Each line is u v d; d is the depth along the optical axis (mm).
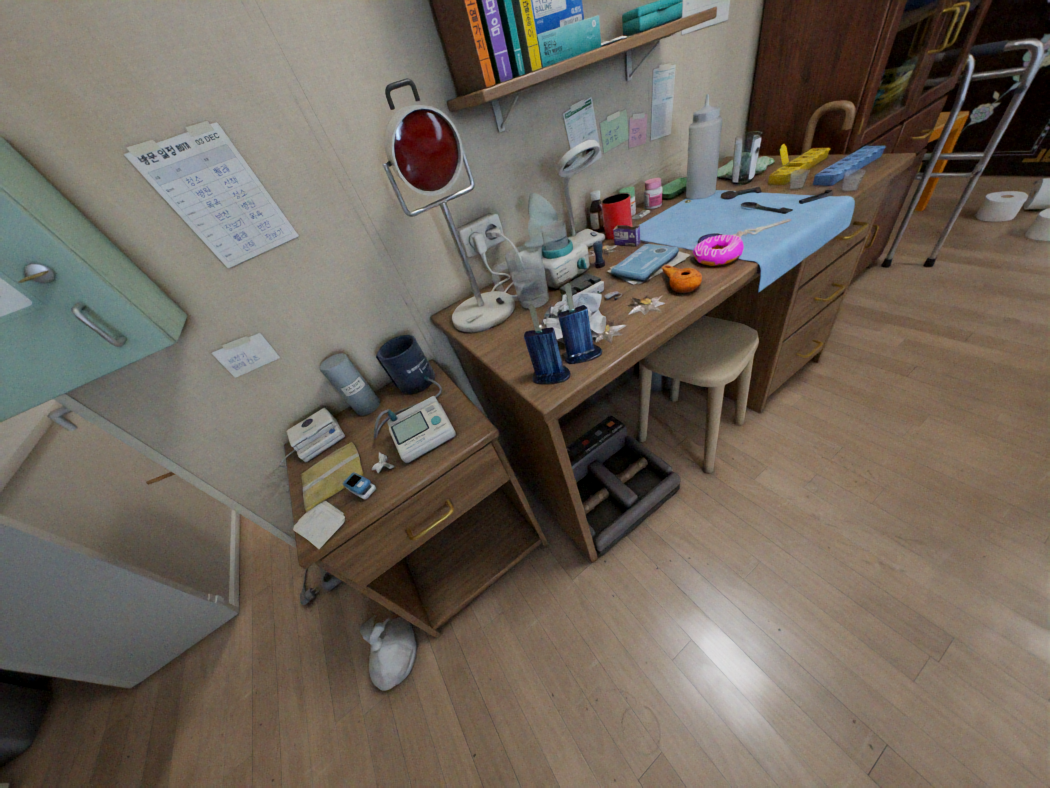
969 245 1768
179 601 1160
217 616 1261
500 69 686
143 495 1272
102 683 1140
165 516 1301
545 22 739
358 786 886
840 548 993
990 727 719
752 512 1117
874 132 1174
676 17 899
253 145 662
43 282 492
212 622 1261
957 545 936
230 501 933
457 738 904
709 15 858
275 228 731
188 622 1211
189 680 1177
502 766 847
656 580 1047
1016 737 703
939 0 1055
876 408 1267
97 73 540
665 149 1192
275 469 961
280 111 661
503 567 1115
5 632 939
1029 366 1241
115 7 524
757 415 1366
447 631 1088
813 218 854
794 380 1441
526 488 1386
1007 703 735
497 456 824
